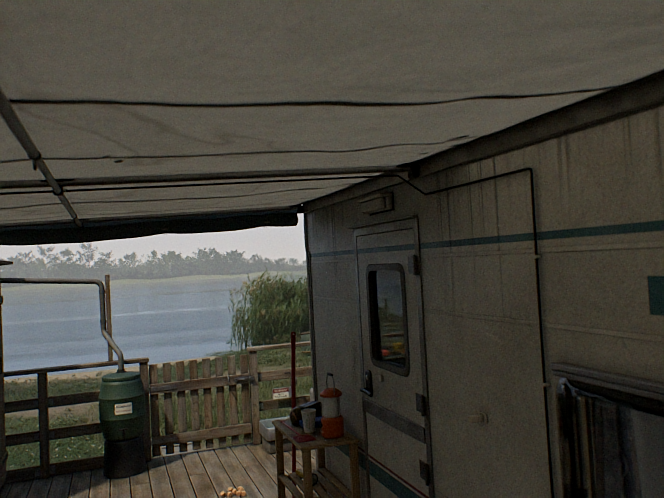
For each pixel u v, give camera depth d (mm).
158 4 712
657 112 1361
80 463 5398
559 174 1656
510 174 1836
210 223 3540
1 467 4879
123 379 5196
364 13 795
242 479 4955
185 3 717
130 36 782
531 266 1781
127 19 736
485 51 972
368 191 2817
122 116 1130
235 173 2127
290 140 1476
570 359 1647
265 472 5089
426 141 1759
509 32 911
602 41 1014
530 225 1777
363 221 2940
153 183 2172
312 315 3738
